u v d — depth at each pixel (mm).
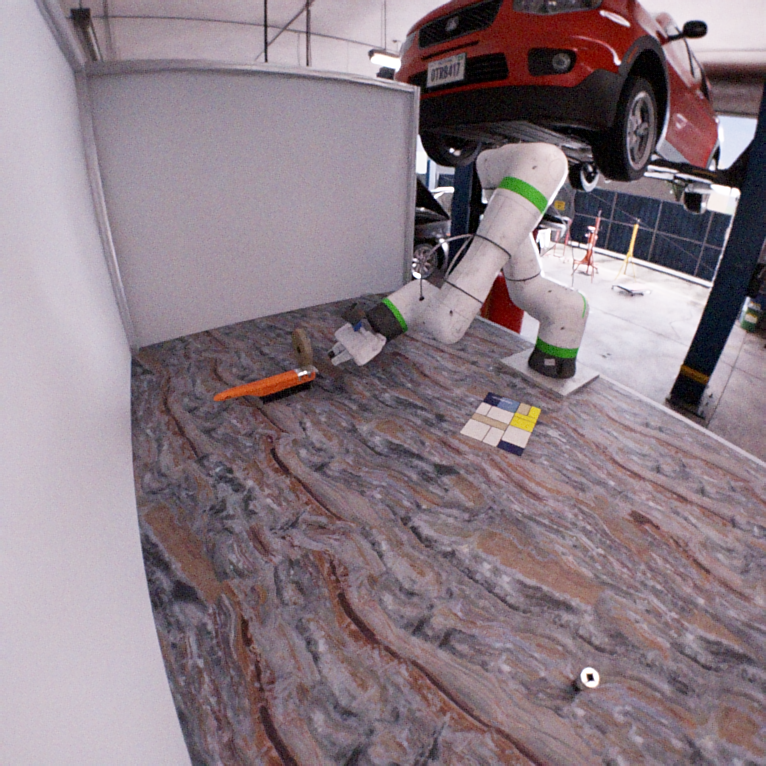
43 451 275
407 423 825
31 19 316
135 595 378
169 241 1062
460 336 830
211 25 4035
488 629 421
